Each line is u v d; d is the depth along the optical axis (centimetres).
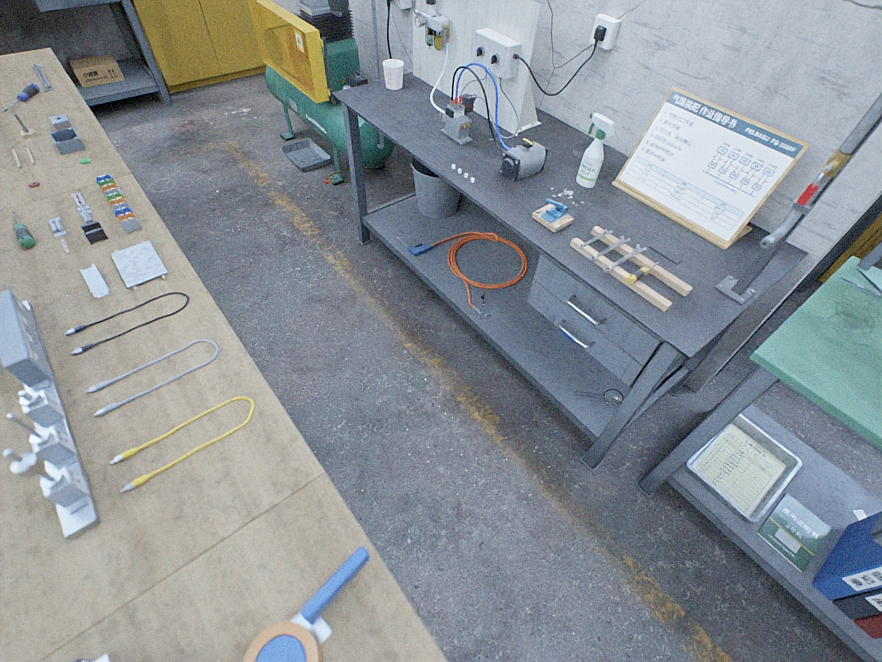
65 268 120.9
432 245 227.1
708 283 129.7
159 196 273.8
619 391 173.5
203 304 115.3
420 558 153.1
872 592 122.8
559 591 148.9
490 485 170.4
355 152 213.5
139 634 71.1
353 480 169.0
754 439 167.6
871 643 128.4
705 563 156.6
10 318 96.9
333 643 71.5
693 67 143.3
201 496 84.9
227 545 79.8
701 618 145.9
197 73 360.0
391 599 75.8
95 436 91.4
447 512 163.3
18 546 78.1
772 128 128.1
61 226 130.5
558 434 185.3
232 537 80.7
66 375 100.1
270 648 66.4
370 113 185.5
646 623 144.3
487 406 192.0
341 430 181.7
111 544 79.0
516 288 212.8
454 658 136.1
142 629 71.5
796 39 121.0
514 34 158.2
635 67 157.3
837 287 123.8
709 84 141.9
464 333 217.0
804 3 116.6
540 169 162.8
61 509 80.4
